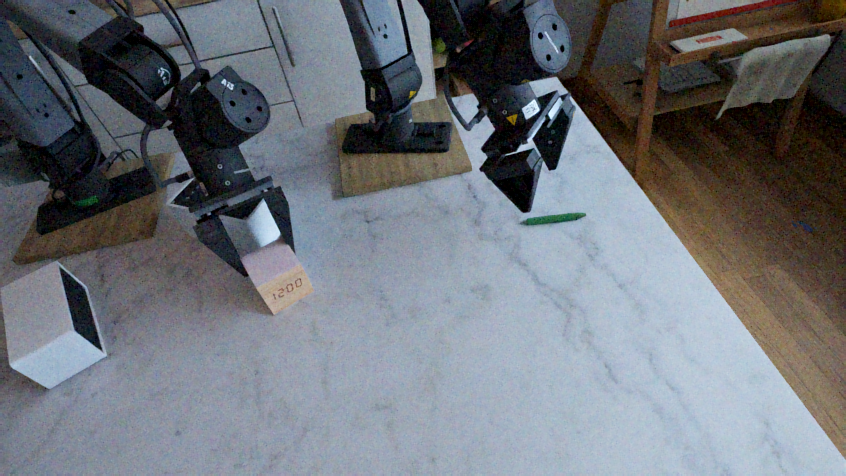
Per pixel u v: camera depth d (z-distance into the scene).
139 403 0.558
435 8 0.512
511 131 0.563
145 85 0.499
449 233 0.682
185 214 0.688
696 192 1.658
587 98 2.107
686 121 1.923
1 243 0.779
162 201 0.800
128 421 0.544
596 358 0.531
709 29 1.409
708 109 1.959
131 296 0.670
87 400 0.568
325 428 0.513
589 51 1.799
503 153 0.573
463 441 0.488
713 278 1.419
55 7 0.480
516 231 0.670
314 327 0.601
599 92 1.753
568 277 0.608
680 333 0.540
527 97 0.547
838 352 1.230
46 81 1.260
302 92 1.476
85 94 1.348
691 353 0.523
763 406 0.478
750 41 1.341
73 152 0.699
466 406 0.512
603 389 0.507
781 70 1.366
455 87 1.676
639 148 1.602
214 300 0.649
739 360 0.512
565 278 0.608
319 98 1.503
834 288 1.353
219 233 0.553
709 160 1.758
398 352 0.564
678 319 0.552
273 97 1.469
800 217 1.535
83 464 0.516
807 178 1.644
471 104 0.895
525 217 0.686
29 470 0.519
